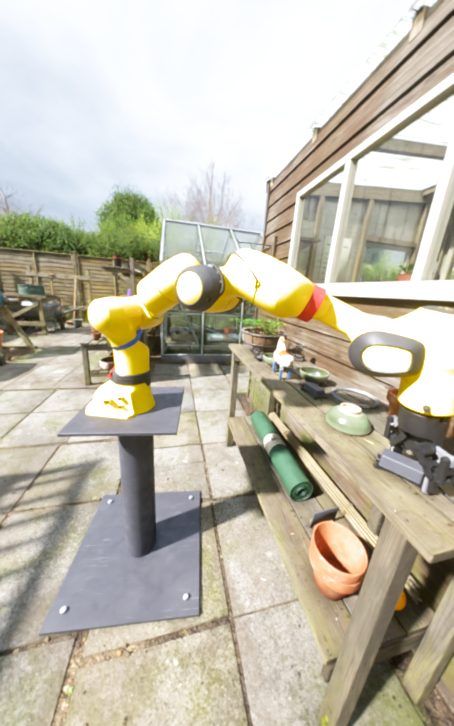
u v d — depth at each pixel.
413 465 0.463
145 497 0.890
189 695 0.650
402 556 0.398
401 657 0.749
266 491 1.033
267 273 0.459
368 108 0.963
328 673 0.571
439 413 0.380
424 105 0.743
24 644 0.719
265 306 0.485
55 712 0.612
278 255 1.783
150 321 0.739
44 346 3.885
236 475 1.442
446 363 0.354
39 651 0.707
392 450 0.504
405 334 0.378
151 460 0.877
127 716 0.611
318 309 0.523
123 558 0.951
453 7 0.665
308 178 1.399
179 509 1.179
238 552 1.016
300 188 1.482
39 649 0.711
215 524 1.135
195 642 0.748
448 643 0.581
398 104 0.838
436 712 0.654
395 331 0.386
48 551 0.969
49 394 2.284
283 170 1.714
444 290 0.661
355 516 0.890
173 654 0.720
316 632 0.608
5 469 1.362
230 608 0.838
